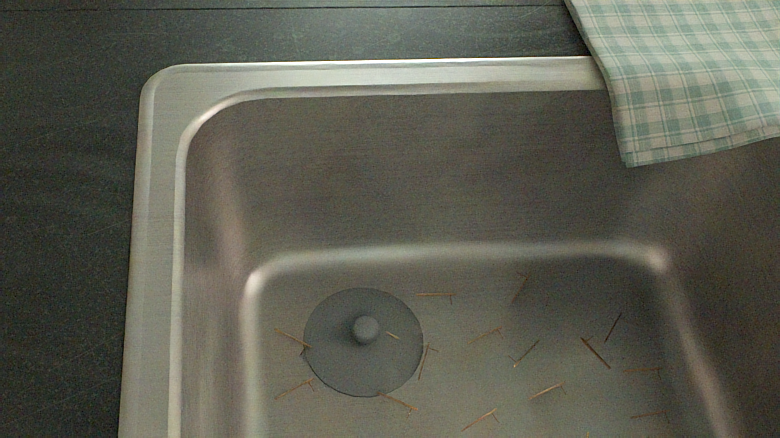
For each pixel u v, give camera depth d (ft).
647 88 1.961
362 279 2.358
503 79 1.967
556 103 2.022
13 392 1.421
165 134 1.771
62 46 1.901
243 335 2.206
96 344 1.486
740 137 1.945
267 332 2.234
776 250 1.976
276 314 2.269
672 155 1.960
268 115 1.926
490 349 2.275
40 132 1.751
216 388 1.898
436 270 2.399
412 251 2.400
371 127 2.004
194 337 1.656
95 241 1.610
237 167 2.016
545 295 2.389
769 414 2.006
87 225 1.629
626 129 1.951
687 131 1.958
